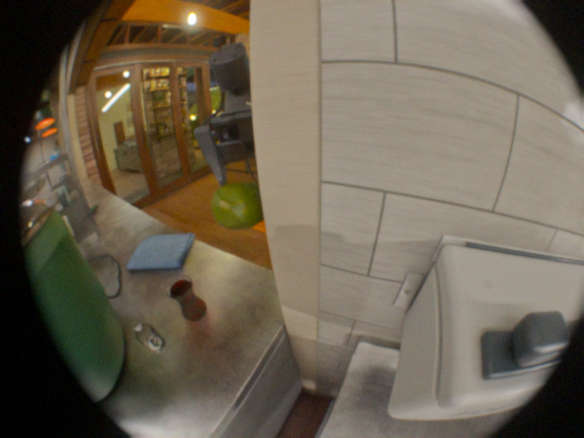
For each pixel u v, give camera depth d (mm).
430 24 82
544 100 63
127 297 335
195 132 210
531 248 113
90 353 106
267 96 158
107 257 443
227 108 263
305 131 162
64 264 123
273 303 388
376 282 205
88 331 124
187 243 528
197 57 2744
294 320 324
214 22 2638
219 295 396
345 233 190
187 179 3439
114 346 175
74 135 1137
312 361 419
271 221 225
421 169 137
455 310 91
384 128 134
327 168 167
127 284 371
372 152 146
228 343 296
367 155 149
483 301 89
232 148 278
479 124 102
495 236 129
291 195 198
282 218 216
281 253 245
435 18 78
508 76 73
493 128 98
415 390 87
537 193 95
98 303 180
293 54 132
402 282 192
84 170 1405
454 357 67
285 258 246
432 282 148
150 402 143
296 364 487
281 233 228
